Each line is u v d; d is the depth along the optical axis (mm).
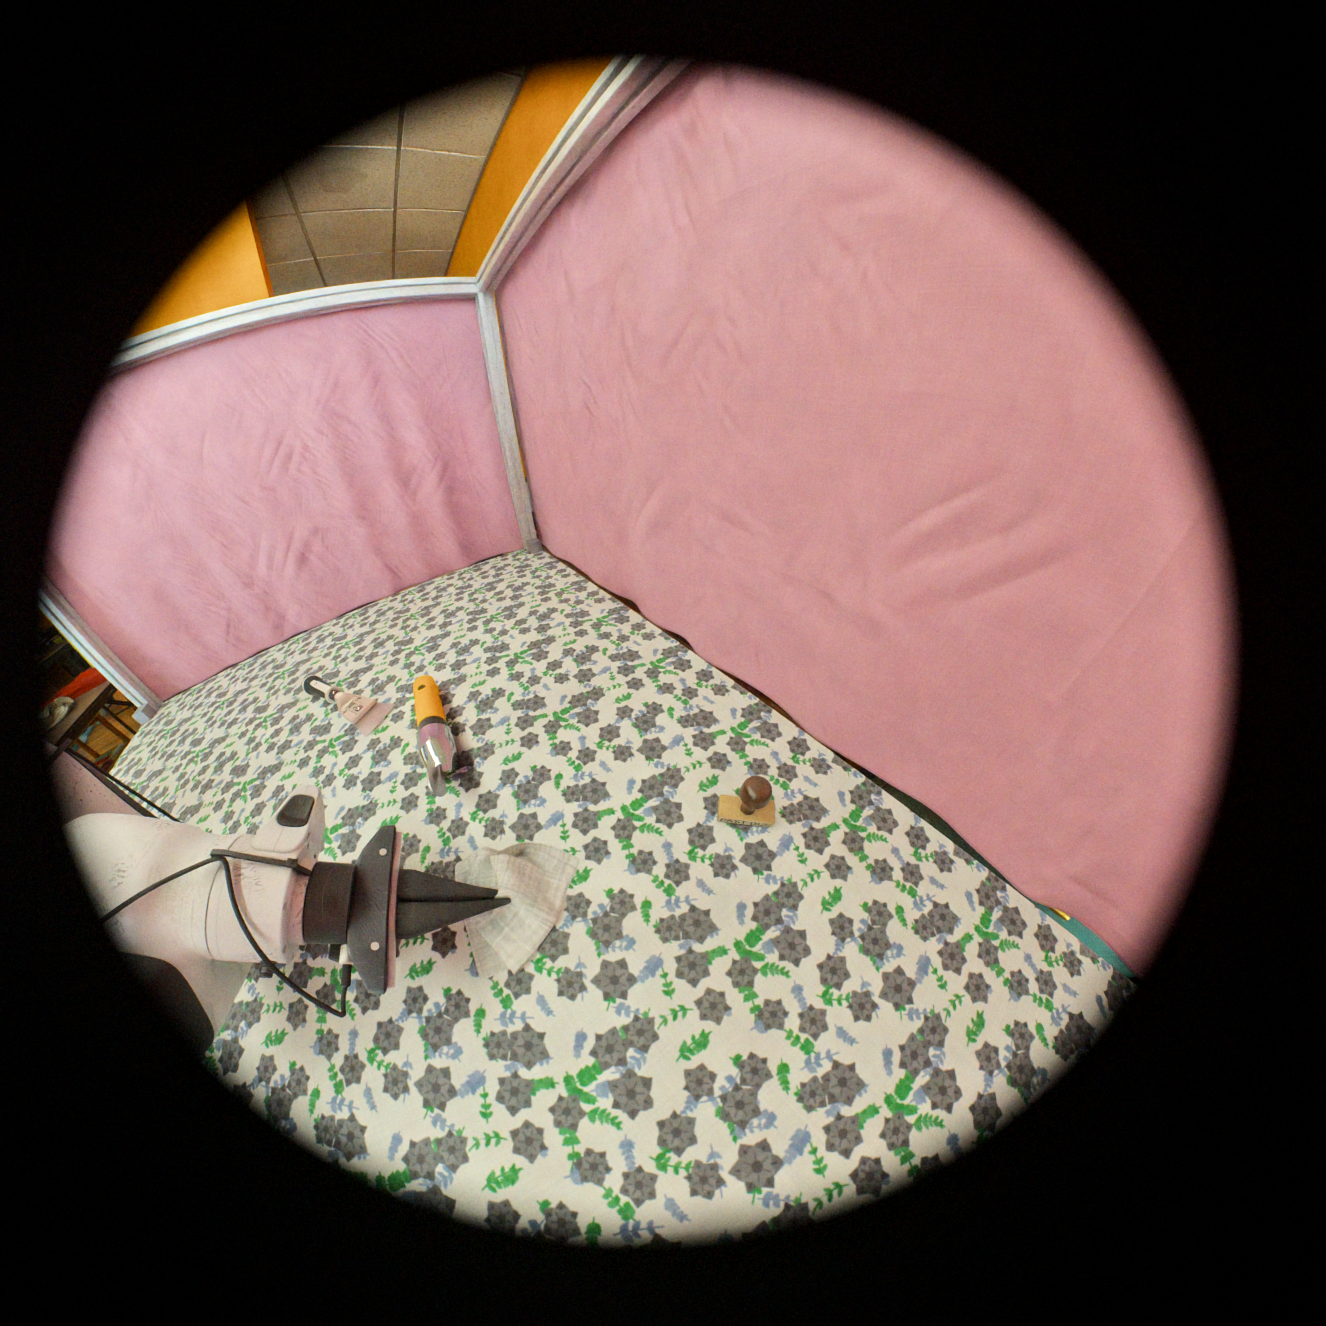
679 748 392
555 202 271
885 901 227
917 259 111
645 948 224
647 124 147
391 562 778
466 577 853
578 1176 92
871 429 202
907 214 97
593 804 338
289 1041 125
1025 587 158
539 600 710
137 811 117
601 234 281
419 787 351
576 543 778
